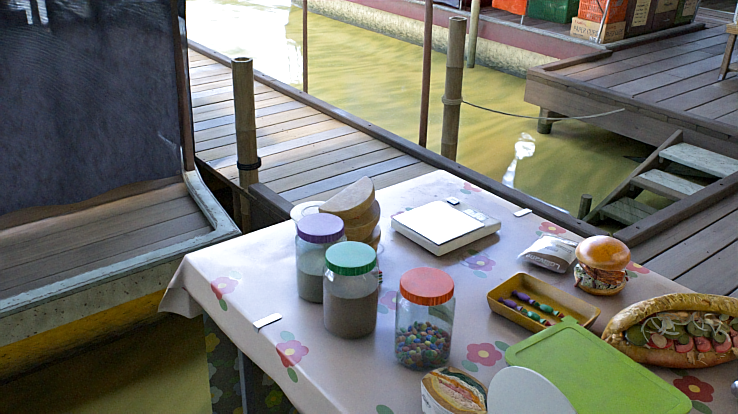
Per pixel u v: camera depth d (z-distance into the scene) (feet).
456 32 13.205
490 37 23.929
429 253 5.031
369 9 28.913
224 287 4.578
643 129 16.063
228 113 15.035
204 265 4.816
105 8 9.871
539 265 4.917
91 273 8.960
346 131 14.208
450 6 26.297
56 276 9.179
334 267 3.930
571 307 4.391
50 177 10.259
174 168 11.580
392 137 13.533
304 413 3.902
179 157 11.560
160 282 9.481
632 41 21.257
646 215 13.693
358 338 4.130
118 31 10.101
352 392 3.715
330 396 3.689
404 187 6.023
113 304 9.138
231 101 15.776
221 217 10.414
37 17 9.332
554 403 2.805
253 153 11.457
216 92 16.329
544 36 22.126
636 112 16.076
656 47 21.228
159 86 10.850
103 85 10.289
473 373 3.872
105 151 10.691
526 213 5.623
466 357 3.994
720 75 18.238
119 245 9.933
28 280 9.082
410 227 5.132
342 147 13.445
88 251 9.766
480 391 3.412
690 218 11.092
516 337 4.172
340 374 3.842
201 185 11.383
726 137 14.564
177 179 11.965
